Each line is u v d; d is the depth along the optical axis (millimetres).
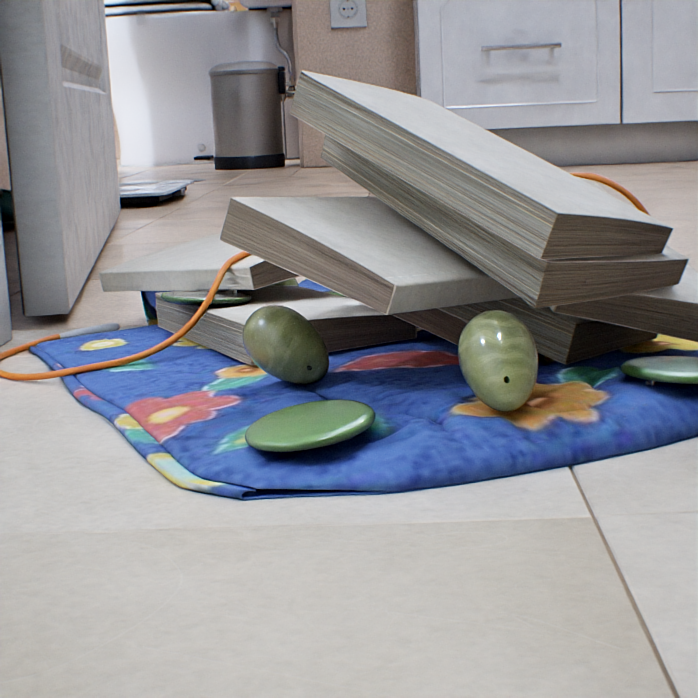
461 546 439
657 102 2452
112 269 888
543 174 608
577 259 571
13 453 586
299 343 624
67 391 711
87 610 398
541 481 507
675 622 368
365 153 609
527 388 537
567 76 2449
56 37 981
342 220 620
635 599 387
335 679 342
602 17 2423
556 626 369
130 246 1444
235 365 708
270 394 632
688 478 502
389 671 346
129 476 541
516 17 2430
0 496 521
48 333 901
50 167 912
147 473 545
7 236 1637
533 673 340
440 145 582
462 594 397
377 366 670
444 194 577
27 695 341
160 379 689
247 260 785
